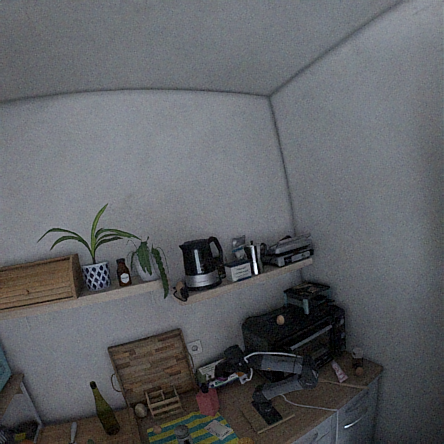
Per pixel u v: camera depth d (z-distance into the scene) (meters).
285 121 1.509
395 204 0.949
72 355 1.004
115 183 1.161
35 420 0.861
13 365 0.864
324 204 1.346
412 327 0.906
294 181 1.544
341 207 1.238
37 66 0.780
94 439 0.782
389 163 0.942
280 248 1.284
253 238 1.475
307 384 0.823
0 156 0.913
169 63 1.047
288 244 1.342
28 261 0.958
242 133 1.489
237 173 1.455
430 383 0.795
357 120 1.044
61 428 0.825
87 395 1.006
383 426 1.017
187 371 1.217
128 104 1.201
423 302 0.857
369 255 1.112
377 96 0.916
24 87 0.877
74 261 0.947
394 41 0.759
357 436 0.995
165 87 1.267
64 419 0.931
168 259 1.254
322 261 1.423
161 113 1.277
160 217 1.250
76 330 1.028
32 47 0.666
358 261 1.179
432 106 0.709
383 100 0.895
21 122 0.959
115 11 0.646
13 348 0.878
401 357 0.954
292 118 1.445
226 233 1.402
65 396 0.956
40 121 1.002
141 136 1.226
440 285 0.784
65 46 0.734
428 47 0.644
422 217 0.840
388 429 0.982
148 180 1.233
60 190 1.044
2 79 0.757
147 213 1.222
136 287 0.966
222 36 0.910
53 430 0.803
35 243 0.979
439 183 0.752
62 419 0.926
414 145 0.819
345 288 1.278
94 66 0.920
